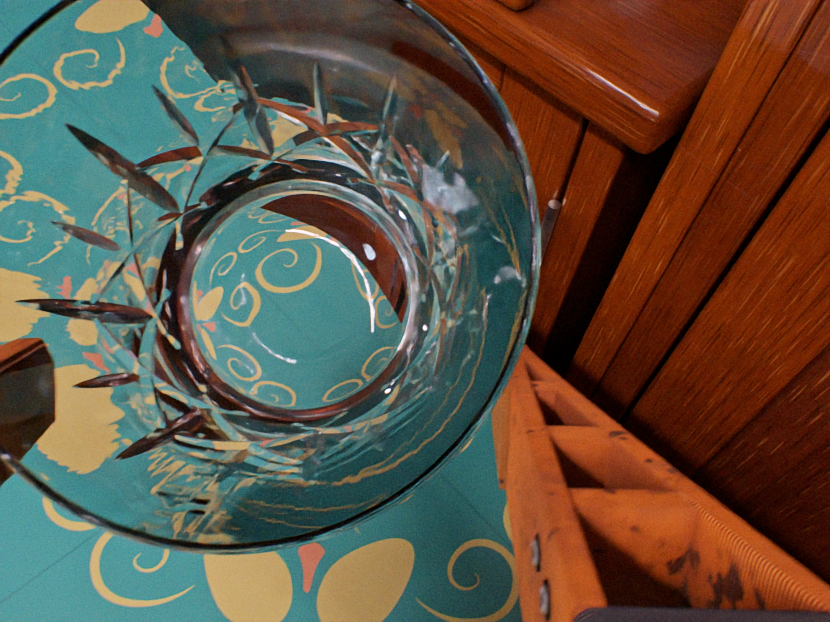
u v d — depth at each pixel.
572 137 0.342
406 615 0.202
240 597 0.202
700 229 0.315
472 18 0.319
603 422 0.087
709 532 0.067
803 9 0.235
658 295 0.357
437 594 0.205
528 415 0.089
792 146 0.263
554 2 0.312
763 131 0.268
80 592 0.200
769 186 0.279
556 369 0.540
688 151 0.298
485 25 0.316
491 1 0.311
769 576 0.060
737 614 0.054
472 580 0.208
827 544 0.374
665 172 0.313
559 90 0.305
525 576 0.082
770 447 0.366
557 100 0.336
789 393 0.337
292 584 0.205
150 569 0.204
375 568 0.208
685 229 0.322
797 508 0.376
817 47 0.238
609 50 0.295
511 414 0.099
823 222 0.270
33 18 0.344
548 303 0.430
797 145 0.261
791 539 0.393
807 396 0.330
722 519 0.066
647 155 0.352
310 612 0.201
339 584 0.205
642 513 0.069
